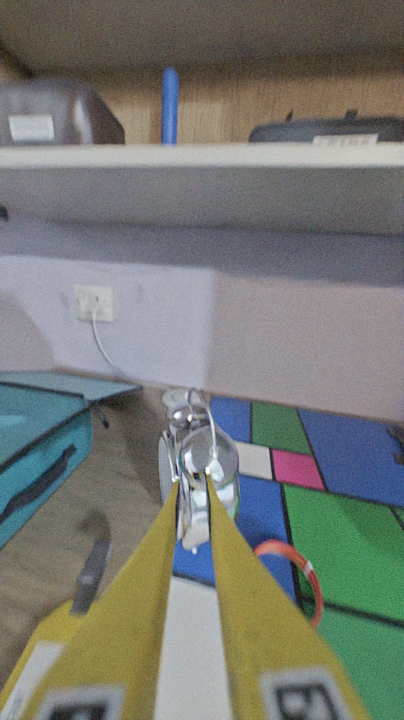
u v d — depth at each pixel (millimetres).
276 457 376
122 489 297
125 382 604
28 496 230
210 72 416
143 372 640
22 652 162
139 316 593
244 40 375
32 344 687
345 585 215
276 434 437
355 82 383
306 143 280
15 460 229
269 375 572
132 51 409
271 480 330
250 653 52
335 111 399
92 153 258
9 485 219
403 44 358
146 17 353
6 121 323
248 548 88
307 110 406
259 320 538
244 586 70
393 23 332
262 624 58
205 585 207
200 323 567
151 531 100
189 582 208
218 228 497
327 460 379
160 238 527
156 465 340
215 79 418
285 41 371
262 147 227
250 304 531
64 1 340
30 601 188
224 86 418
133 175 279
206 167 245
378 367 517
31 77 469
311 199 304
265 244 489
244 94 416
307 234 469
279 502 296
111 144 357
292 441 420
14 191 370
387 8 315
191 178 274
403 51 362
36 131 319
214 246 509
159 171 263
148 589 69
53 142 321
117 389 473
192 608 191
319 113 404
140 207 400
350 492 320
